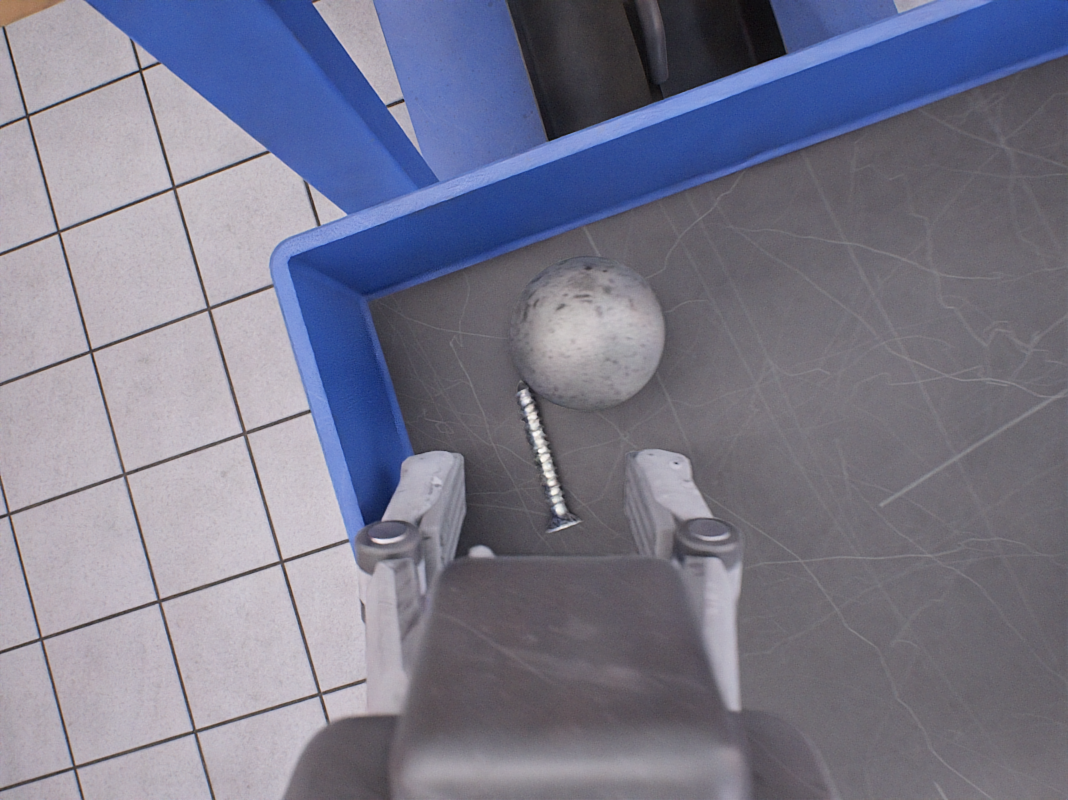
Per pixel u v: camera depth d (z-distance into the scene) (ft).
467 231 0.575
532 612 0.196
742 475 0.606
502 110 2.869
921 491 0.590
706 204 0.621
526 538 0.625
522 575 0.213
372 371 0.623
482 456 0.632
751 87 0.480
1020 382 0.585
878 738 0.584
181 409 3.665
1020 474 0.582
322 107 1.158
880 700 0.586
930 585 0.585
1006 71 0.597
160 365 3.689
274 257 0.509
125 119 3.779
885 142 0.606
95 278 3.754
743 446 0.608
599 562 0.219
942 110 0.602
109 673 3.643
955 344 0.592
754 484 0.605
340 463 0.497
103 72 3.806
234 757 3.547
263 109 1.113
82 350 3.744
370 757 0.240
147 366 3.697
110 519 3.680
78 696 3.656
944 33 0.491
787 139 0.601
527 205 0.561
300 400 3.595
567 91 2.829
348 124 1.231
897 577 0.589
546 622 0.192
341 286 0.605
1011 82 0.597
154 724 3.603
